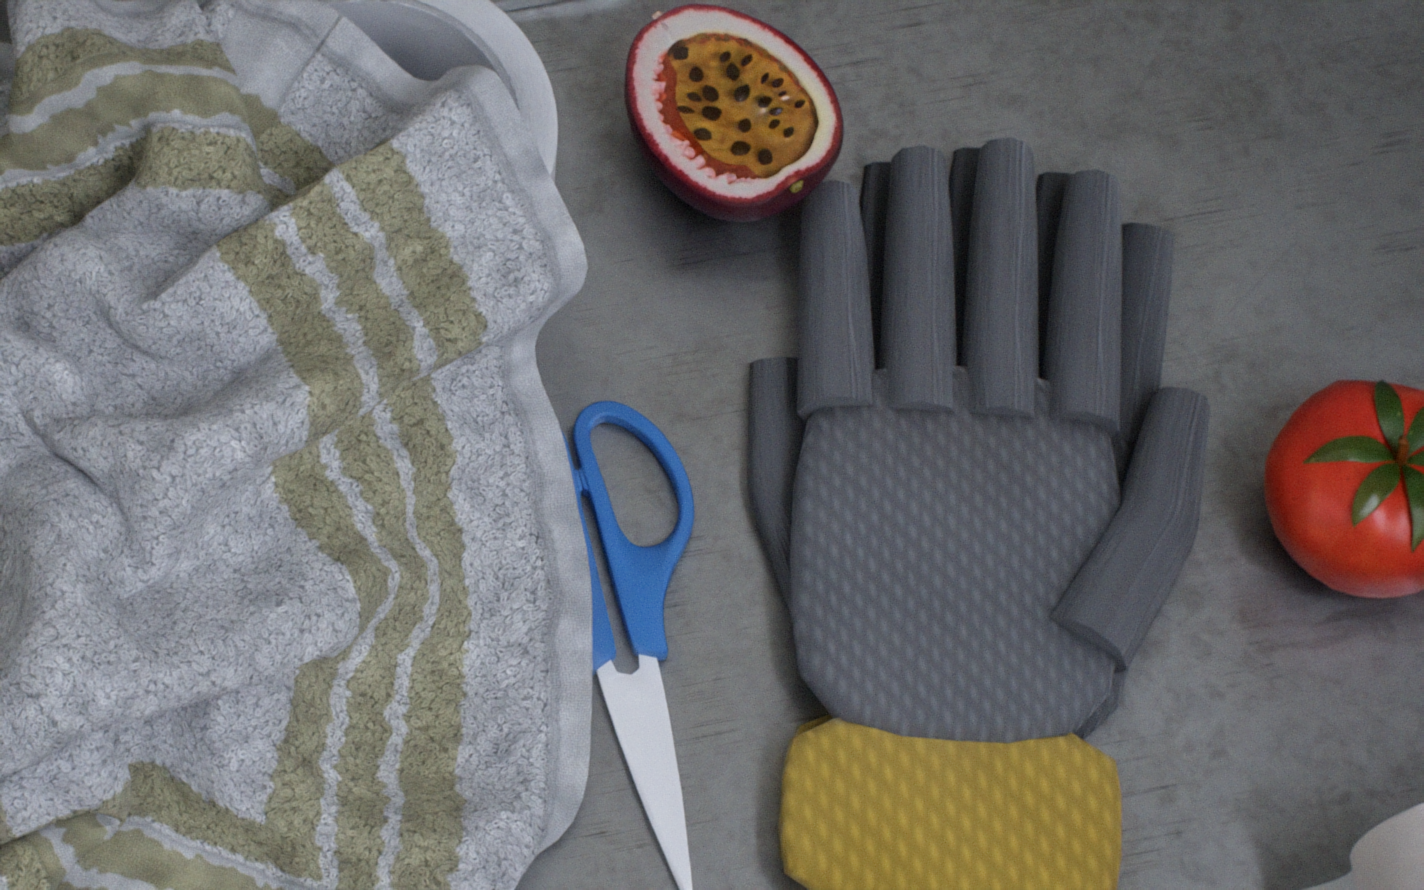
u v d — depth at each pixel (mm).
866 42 1031
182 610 913
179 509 910
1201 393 992
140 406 945
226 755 924
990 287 978
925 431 965
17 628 904
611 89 1025
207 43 958
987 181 992
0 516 933
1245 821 947
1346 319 1001
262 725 925
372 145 969
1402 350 997
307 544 928
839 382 964
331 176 923
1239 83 1027
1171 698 960
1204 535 977
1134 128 1022
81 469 933
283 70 964
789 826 927
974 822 927
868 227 1001
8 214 968
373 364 923
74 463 933
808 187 988
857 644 943
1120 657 942
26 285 951
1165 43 1032
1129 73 1028
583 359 994
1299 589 971
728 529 976
